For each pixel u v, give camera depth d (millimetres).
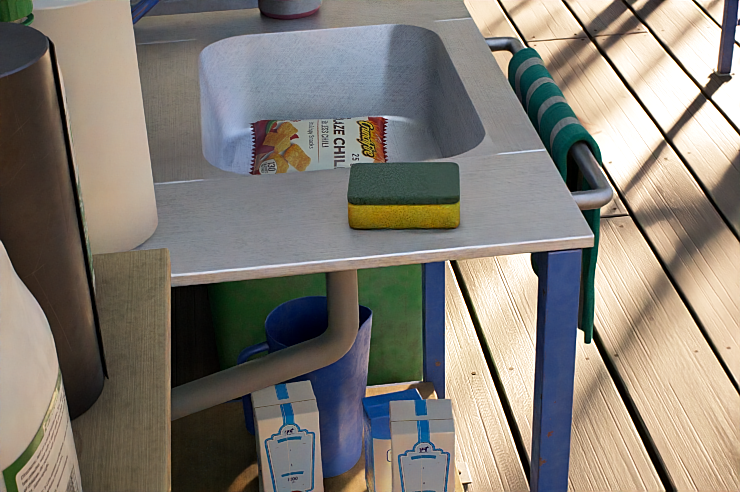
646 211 2797
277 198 1168
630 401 2237
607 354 2356
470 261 2642
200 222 1135
